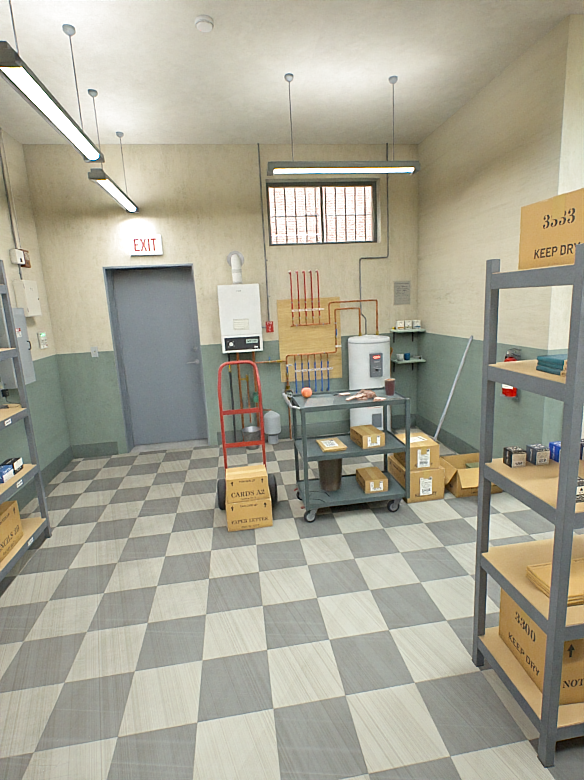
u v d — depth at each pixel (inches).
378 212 194.08
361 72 126.11
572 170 111.45
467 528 118.14
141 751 63.10
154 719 67.91
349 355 188.62
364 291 196.84
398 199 191.38
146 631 86.52
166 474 167.42
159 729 66.28
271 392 199.16
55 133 157.78
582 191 49.20
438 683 71.63
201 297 186.59
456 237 163.12
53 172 169.36
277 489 148.87
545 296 119.43
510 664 67.25
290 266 189.79
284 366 197.15
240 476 121.60
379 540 114.52
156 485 157.49
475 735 62.93
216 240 183.15
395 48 114.77
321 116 154.98
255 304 179.02
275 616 88.80
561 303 118.04
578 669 59.25
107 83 124.93
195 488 153.16
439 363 184.70
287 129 165.11
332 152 183.53
